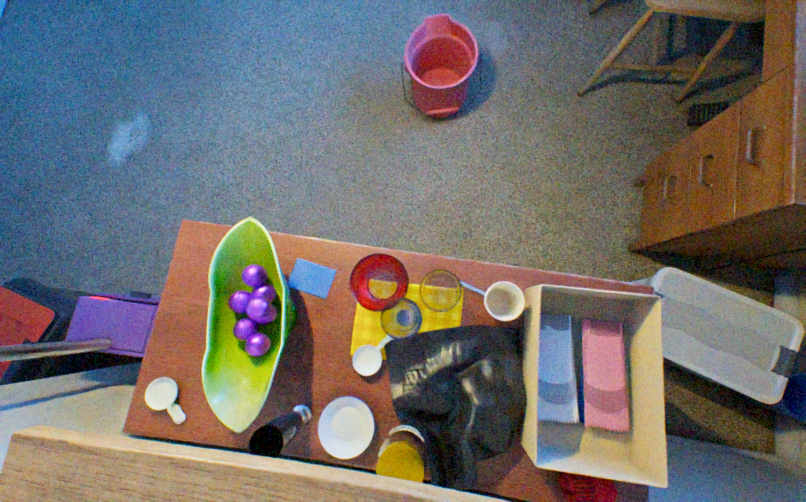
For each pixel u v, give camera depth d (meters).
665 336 1.294
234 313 0.705
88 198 1.718
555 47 1.748
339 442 0.700
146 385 0.741
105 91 1.797
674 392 1.499
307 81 1.771
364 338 0.737
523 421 0.682
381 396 0.719
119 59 1.820
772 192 0.930
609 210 1.620
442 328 0.732
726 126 1.118
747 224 1.052
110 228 1.693
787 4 0.980
